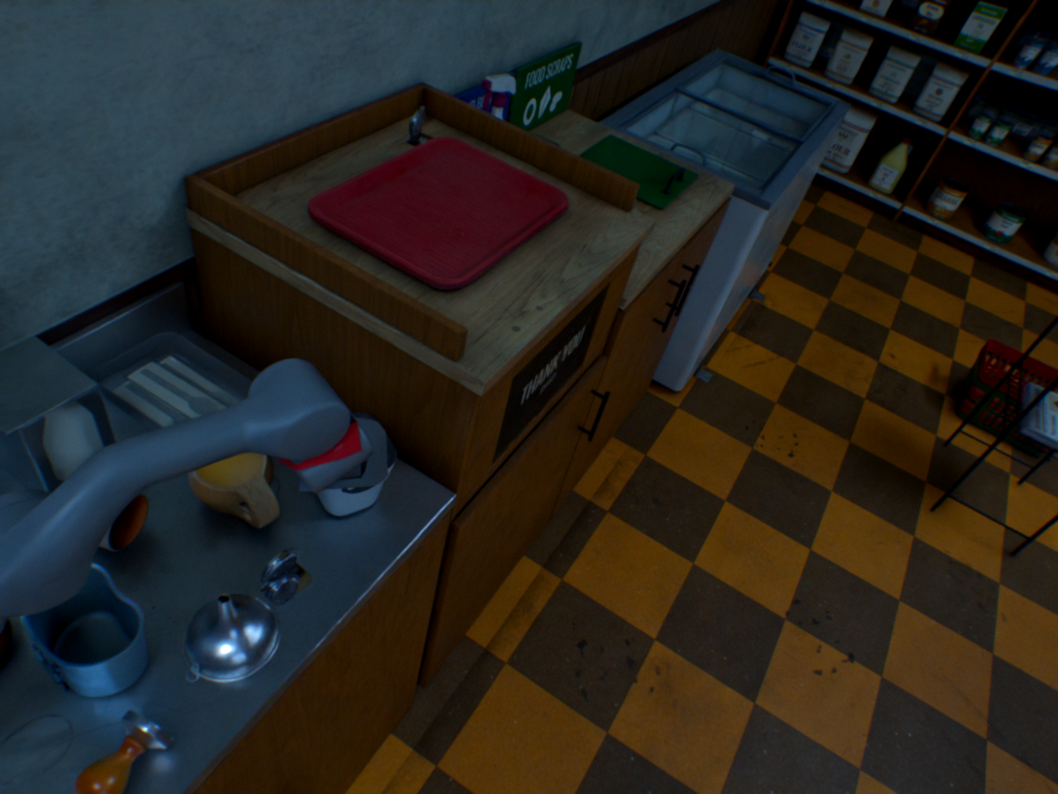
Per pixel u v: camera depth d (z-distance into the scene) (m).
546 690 1.865
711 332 2.579
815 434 2.779
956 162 4.281
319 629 0.936
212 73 1.059
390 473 1.131
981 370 2.903
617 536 2.250
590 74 2.243
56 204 0.950
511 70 1.816
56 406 0.890
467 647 1.903
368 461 0.864
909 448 2.834
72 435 0.954
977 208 4.350
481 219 1.268
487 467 1.286
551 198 1.360
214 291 1.231
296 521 1.039
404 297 1.008
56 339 1.050
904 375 3.174
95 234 1.023
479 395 1.046
